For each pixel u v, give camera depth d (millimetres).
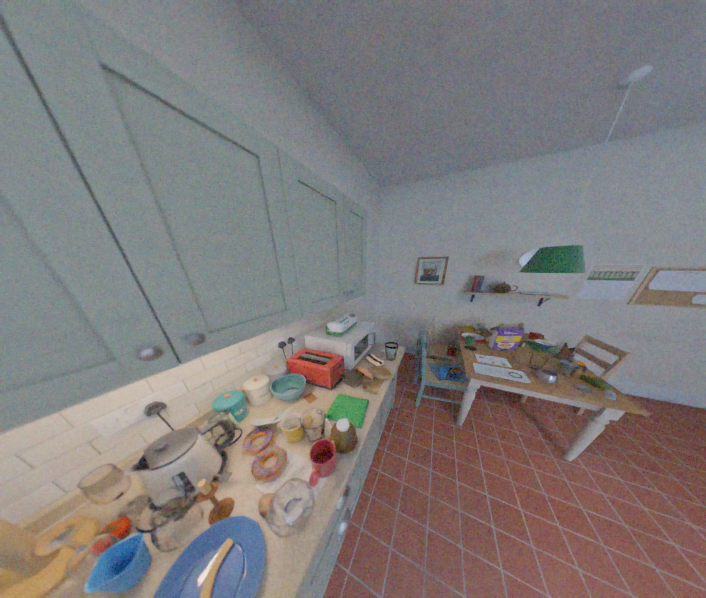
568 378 1191
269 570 378
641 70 834
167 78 307
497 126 1174
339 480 536
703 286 1394
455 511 978
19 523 420
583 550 840
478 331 2031
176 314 371
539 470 1167
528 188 1597
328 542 626
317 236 742
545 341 1653
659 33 708
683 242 1365
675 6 633
